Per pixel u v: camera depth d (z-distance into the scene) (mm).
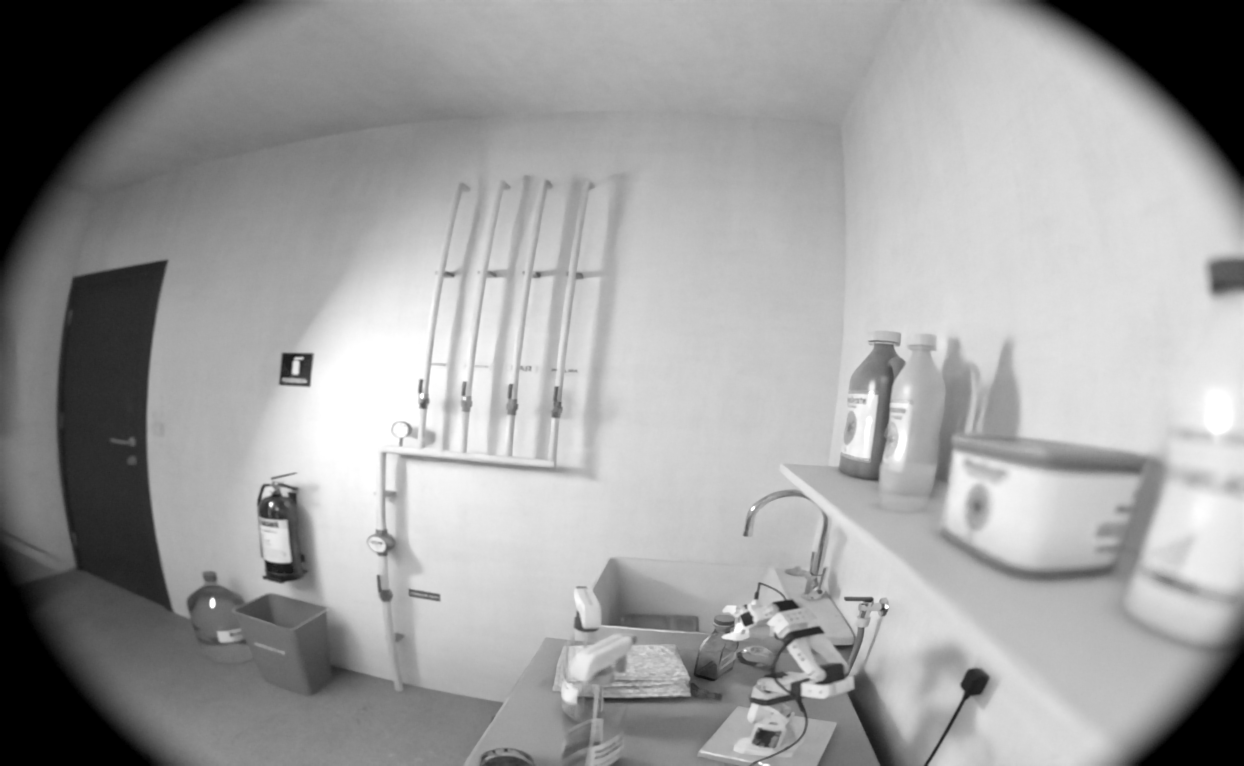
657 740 700
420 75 1348
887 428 806
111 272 1881
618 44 1205
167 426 1887
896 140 1094
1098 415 473
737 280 1682
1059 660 193
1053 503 318
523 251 1727
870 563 1153
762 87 1418
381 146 1746
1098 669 175
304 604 1785
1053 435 559
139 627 1687
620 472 1741
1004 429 683
